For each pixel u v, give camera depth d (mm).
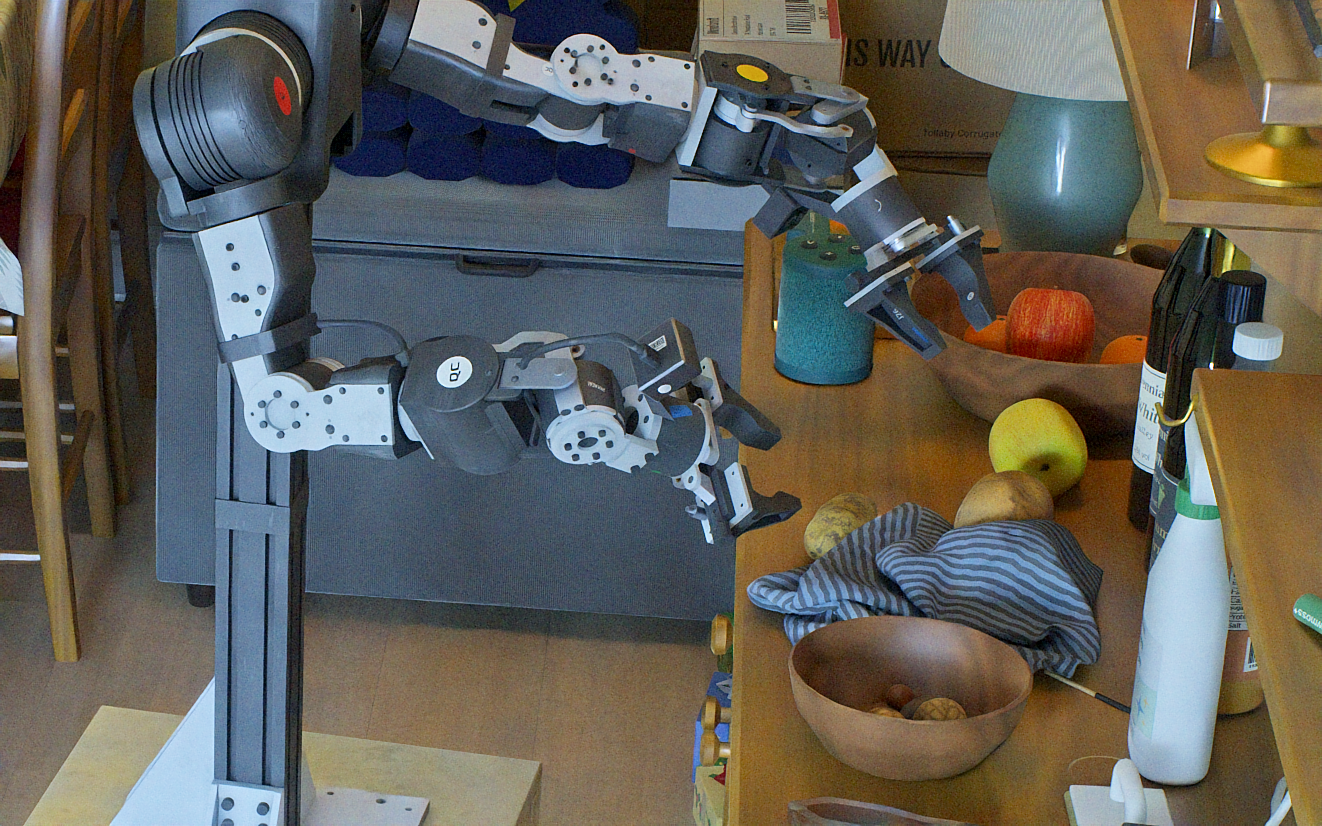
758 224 3181
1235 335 2684
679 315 4468
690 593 4618
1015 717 2662
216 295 2801
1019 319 3265
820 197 3153
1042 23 3361
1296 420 2139
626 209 4439
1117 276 3379
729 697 4354
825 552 2984
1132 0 2589
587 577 4627
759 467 3169
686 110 3070
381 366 2759
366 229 4471
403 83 3092
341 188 4483
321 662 4619
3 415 5288
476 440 2756
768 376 3348
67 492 4627
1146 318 3364
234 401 3046
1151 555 2878
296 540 3104
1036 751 2722
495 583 4646
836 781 2676
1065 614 2863
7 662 4604
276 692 3136
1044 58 3369
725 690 4385
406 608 4758
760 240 3657
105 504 4911
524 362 2708
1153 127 2347
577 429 2704
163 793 3203
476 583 4649
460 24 3058
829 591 2867
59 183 4368
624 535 4597
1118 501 3119
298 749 3211
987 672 2745
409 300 4503
